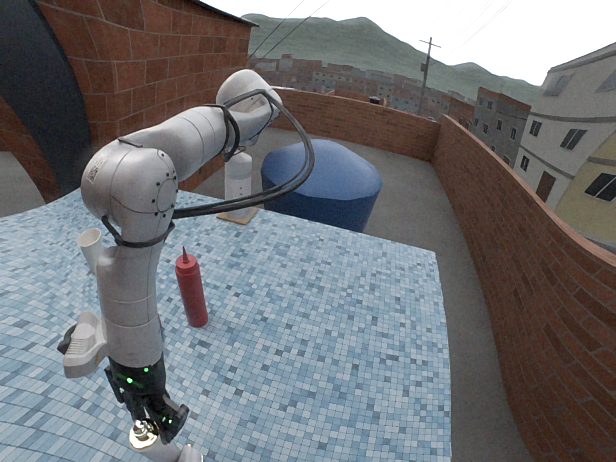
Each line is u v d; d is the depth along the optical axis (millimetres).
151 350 238
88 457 330
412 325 695
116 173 177
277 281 771
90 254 605
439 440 424
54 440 342
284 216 1046
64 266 640
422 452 405
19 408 371
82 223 829
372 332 667
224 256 823
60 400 380
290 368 562
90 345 201
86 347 197
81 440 343
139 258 206
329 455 405
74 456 330
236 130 333
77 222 828
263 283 757
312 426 456
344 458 400
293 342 618
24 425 355
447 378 559
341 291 772
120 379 224
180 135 252
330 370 569
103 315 210
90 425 358
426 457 396
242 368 543
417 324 699
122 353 215
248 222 984
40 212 840
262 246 886
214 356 553
